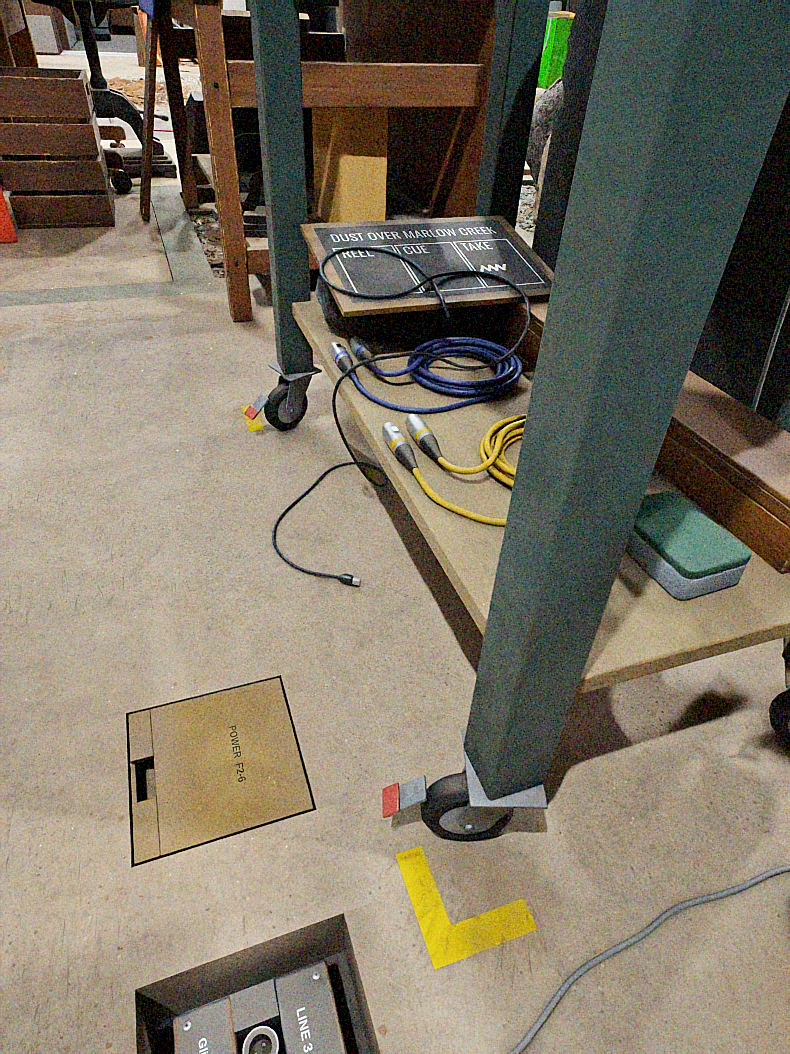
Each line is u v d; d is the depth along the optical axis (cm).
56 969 50.4
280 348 103.2
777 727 66.7
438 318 85.7
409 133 174.7
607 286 26.8
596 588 38.0
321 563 86.6
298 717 68.1
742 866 58.3
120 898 54.3
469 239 93.4
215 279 168.4
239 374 128.0
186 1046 49.9
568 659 41.8
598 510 33.9
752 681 74.2
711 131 23.4
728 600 52.5
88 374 125.3
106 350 133.7
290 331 101.3
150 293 159.0
